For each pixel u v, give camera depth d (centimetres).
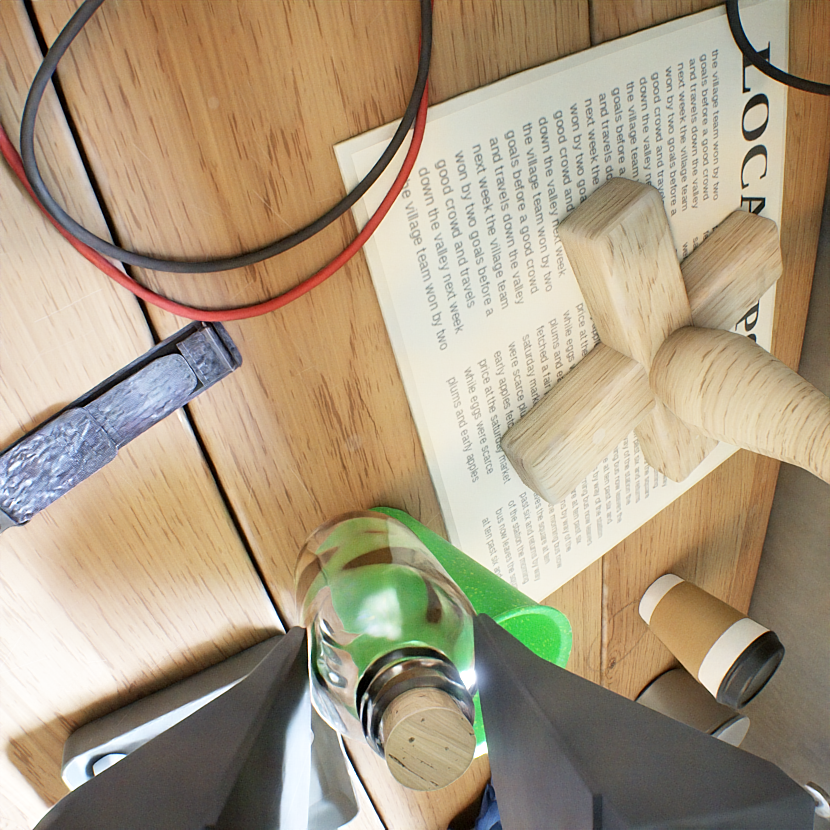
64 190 20.6
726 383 31.5
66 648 27.7
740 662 46.3
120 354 23.9
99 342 23.3
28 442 22.9
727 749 7.6
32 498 23.9
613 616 53.1
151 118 21.0
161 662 30.9
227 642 32.5
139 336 24.0
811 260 46.7
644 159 33.1
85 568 26.7
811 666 65.8
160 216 22.6
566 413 34.7
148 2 19.4
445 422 33.5
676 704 61.1
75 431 23.8
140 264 22.4
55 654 27.6
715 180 36.7
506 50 26.8
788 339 49.5
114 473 25.7
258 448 28.8
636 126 31.8
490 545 39.8
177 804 7.0
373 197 26.2
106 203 21.7
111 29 19.2
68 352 22.8
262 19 21.5
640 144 32.5
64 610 26.9
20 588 25.4
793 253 44.9
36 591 25.9
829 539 57.4
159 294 23.7
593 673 55.9
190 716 9.3
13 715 27.6
